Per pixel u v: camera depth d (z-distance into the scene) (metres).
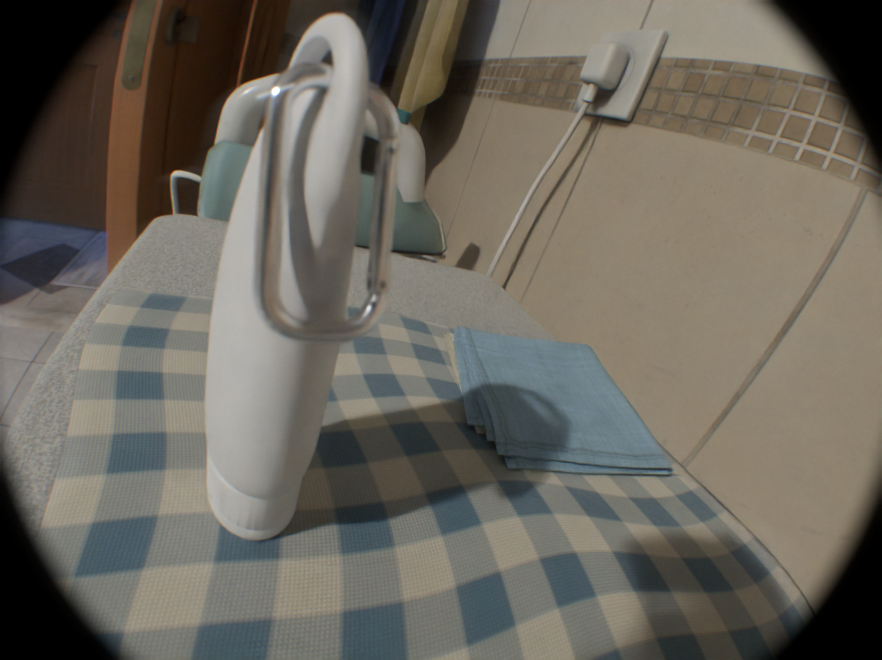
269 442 0.091
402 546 0.131
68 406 0.128
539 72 0.486
